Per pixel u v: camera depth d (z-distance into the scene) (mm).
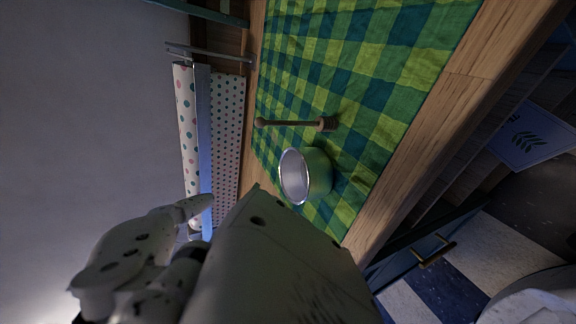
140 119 567
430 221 480
